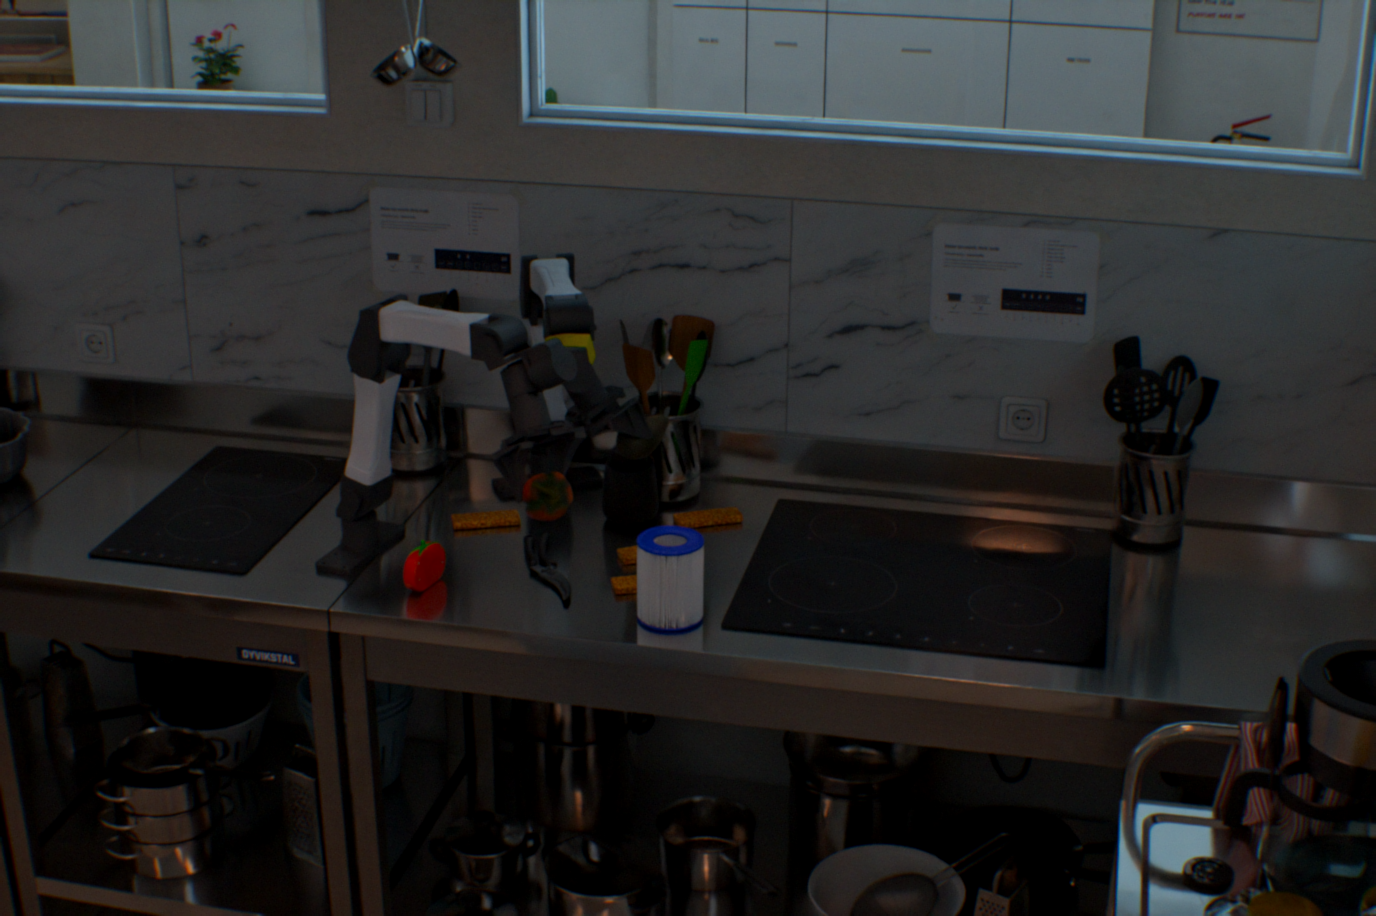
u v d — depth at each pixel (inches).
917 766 135.49
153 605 123.20
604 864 130.11
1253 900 78.12
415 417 138.61
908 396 135.38
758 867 138.48
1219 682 111.76
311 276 142.25
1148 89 218.84
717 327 136.60
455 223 137.94
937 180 129.21
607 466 131.26
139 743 137.99
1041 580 124.17
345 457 143.22
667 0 227.54
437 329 117.22
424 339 118.02
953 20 215.49
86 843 140.13
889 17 217.00
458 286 139.81
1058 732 112.88
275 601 121.18
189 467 141.78
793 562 126.59
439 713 155.47
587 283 137.52
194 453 144.36
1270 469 131.39
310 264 141.88
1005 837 140.74
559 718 138.47
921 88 219.39
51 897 146.97
